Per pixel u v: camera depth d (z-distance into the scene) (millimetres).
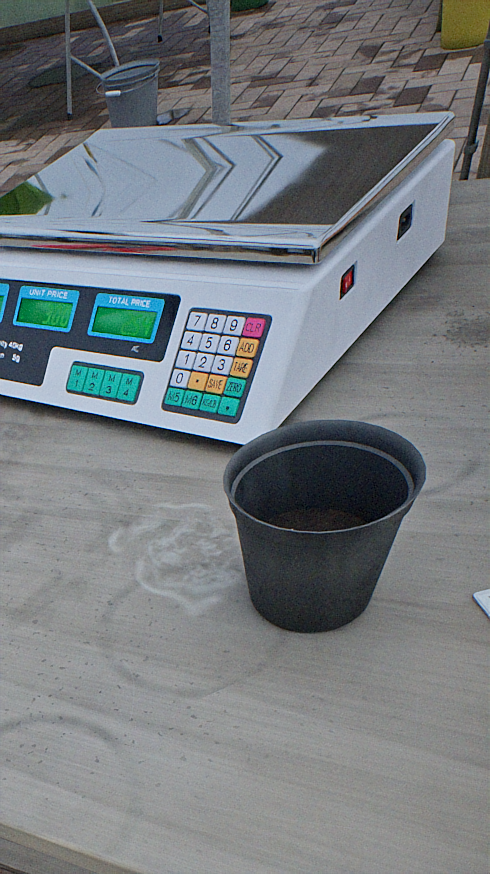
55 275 611
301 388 538
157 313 561
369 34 3878
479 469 472
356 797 350
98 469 567
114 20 5553
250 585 424
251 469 411
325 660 405
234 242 522
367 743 367
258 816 356
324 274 504
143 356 569
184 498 521
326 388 566
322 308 518
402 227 578
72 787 390
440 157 581
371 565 379
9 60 5547
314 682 397
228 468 397
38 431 621
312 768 365
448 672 382
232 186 586
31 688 441
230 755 381
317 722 381
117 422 602
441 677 381
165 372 559
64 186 678
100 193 645
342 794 353
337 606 398
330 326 538
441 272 636
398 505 385
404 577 429
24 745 415
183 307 547
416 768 353
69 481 565
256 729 387
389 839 334
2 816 389
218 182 598
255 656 418
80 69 4841
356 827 341
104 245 588
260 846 346
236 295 522
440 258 651
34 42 5759
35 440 613
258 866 340
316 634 418
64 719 420
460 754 352
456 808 336
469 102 2981
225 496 512
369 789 352
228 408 531
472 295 602
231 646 426
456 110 2957
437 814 336
